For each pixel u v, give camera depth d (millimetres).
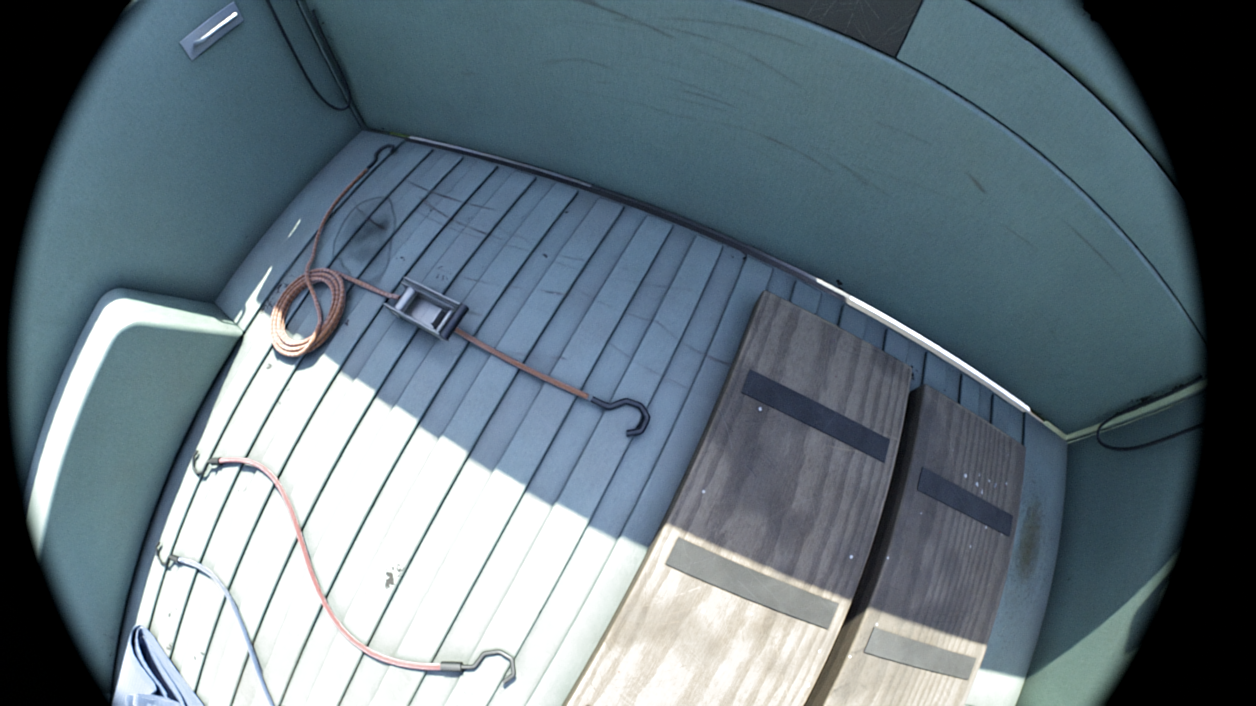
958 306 406
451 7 365
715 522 380
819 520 376
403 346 494
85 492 255
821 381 433
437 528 418
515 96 478
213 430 446
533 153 573
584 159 541
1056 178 205
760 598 348
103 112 201
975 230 312
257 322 522
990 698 292
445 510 426
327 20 423
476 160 631
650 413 468
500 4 346
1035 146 201
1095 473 339
